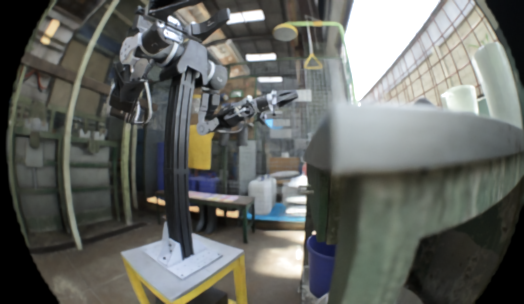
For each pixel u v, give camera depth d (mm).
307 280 695
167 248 456
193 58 506
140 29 229
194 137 1965
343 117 65
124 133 1569
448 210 65
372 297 69
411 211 72
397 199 75
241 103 635
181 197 490
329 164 70
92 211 1210
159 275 346
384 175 78
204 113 694
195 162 1925
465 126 51
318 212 290
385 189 77
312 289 578
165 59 434
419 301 170
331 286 110
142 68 267
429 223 68
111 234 1145
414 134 58
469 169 62
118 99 307
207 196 1792
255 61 2073
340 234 114
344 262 91
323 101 3147
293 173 3468
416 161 57
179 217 480
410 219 71
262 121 684
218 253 535
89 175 1237
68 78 709
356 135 64
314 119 3152
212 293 526
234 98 2048
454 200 64
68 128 711
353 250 79
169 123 498
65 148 684
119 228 1321
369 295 70
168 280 335
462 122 51
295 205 2001
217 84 661
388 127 61
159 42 221
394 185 76
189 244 498
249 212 2025
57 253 356
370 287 71
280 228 1890
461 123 52
